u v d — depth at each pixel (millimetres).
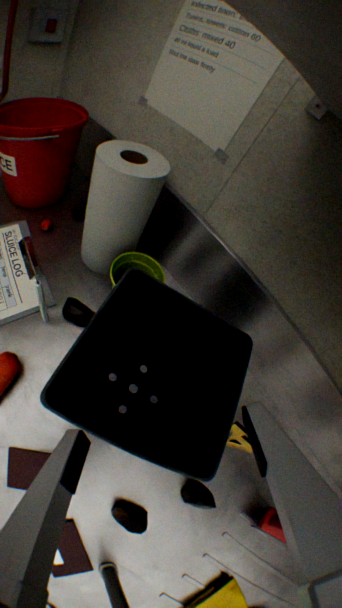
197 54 228
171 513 281
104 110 418
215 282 428
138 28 245
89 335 243
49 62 382
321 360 340
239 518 304
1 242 388
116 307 305
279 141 239
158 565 223
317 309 314
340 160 199
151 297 307
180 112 309
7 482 217
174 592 196
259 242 339
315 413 377
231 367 296
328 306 298
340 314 287
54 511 60
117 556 216
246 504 322
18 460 240
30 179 382
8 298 348
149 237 504
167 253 486
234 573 235
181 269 479
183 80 270
